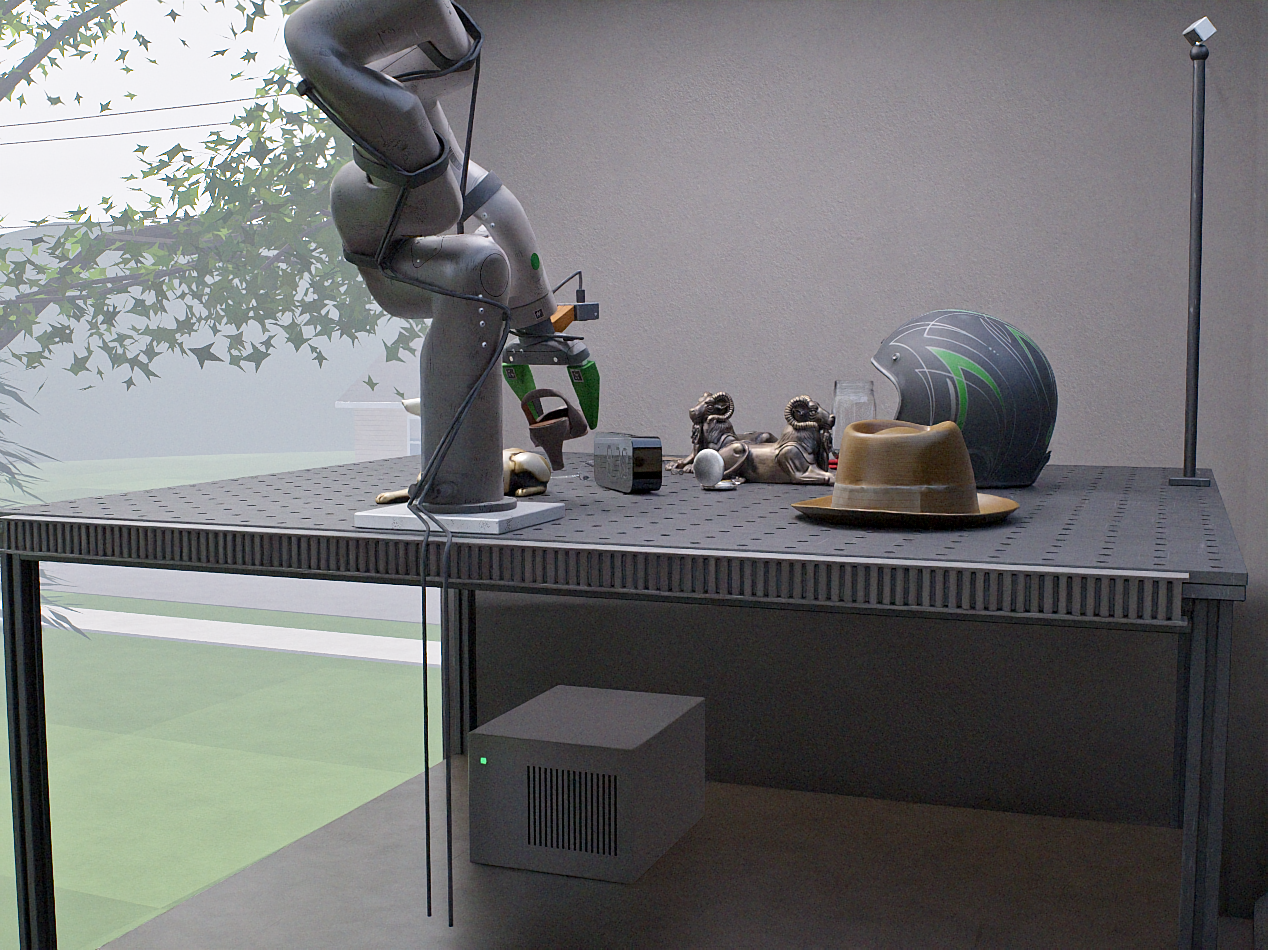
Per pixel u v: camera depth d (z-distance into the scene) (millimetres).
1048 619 1349
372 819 2562
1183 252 2619
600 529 1600
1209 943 1319
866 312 2859
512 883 2250
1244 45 2549
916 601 1353
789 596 1399
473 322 1600
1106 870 2294
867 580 1370
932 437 1627
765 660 3000
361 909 2139
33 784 1819
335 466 2521
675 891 2217
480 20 3141
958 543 1478
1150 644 2696
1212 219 2594
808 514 1665
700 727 2549
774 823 2542
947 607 1346
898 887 2229
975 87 2741
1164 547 1443
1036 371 2064
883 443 1626
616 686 3139
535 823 2296
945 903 2161
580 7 3046
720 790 2739
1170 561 1343
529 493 1976
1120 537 1524
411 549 1540
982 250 2761
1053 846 2411
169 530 1653
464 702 2979
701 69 2952
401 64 1591
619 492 2036
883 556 1389
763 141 2913
